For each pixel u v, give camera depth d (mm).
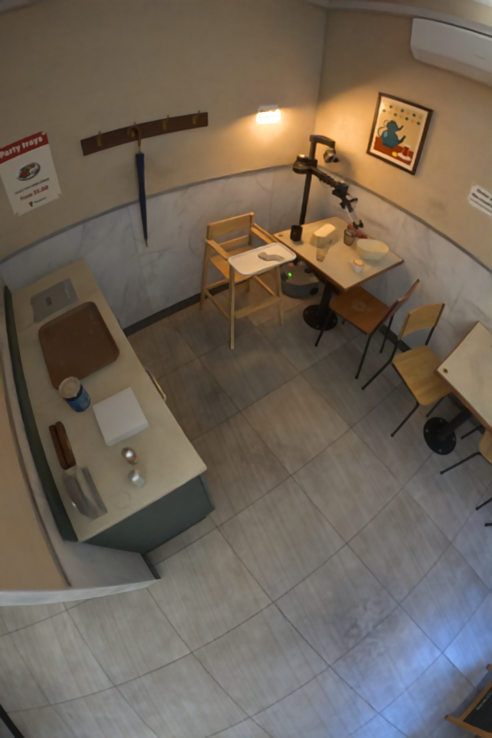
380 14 904
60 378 1139
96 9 647
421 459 1928
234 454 1954
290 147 2038
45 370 1169
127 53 957
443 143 1282
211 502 1466
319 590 1462
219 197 2065
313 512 1742
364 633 1282
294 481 1857
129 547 1225
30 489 726
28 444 909
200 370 2319
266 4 980
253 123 1720
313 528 1684
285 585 1486
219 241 2383
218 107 1504
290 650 1249
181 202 1919
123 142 1360
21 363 1178
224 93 1441
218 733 894
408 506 1739
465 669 987
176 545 1607
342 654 1213
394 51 1070
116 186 1559
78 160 1296
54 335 1270
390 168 1705
